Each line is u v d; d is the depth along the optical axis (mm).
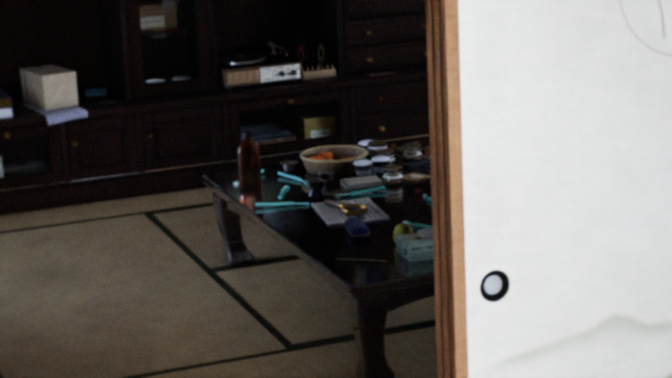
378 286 4621
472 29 2951
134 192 7116
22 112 6996
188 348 5157
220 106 7200
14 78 7376
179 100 7105
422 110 7567
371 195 5597
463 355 3095
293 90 7290
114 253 6264
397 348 5066
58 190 6988
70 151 6995
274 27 7779
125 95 7181
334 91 7384
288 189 5735
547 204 3091
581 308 3171
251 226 6556
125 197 7106
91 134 7016
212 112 7192
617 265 3180
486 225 3052
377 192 5634
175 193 7154
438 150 3035
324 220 5287
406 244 4797
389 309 4708
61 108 6993
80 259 6205
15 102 7235
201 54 7239
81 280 5935
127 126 7064
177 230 6549
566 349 3179
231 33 7707
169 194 7141
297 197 5618
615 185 3137
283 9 7775
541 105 3038
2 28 7306
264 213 5428
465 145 2998
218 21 7670
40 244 6440
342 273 4722
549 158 3070
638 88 3108
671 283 3236
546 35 3009
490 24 2962
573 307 3164
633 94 3107
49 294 5786
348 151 6083
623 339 3224
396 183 5728
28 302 5706
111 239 6463
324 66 7504
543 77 3027
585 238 3139
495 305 3098
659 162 3162
